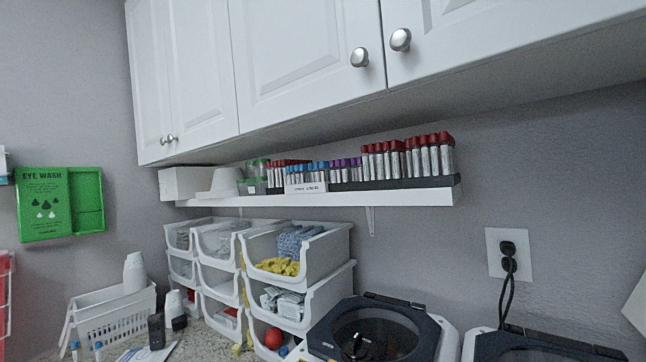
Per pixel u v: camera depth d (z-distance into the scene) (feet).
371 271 2.399
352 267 2.532
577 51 0.897
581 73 1.135
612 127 1.401
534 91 1.360
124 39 3.377
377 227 2.335
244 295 2.418
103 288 2.994
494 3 0.883
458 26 0.939
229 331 2.569
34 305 2.539
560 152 1.538
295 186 2.107
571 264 1.534
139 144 3.229
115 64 3.271
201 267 2.926
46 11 2.778
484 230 1.807
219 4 1.919
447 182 1.407
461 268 1.914
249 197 2.482
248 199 2.494
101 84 3.132
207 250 3.027
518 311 1.710
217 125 2.031
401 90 1.156
